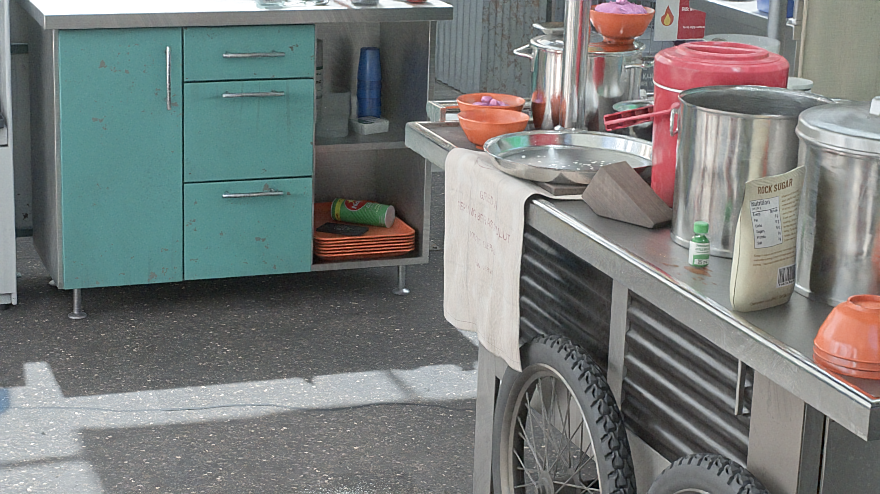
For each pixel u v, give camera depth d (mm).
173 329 5086
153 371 4755
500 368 3770
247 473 4133
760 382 2796
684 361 3050
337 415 4497
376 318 5240
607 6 3827
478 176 3513
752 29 5319
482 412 3876
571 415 3455
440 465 4215
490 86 8158
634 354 3221
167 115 5023
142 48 4952
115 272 5087
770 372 2570
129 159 5018
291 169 5185
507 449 3576
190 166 5082
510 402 3528
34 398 4537
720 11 5424
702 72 3201
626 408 3247
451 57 8562
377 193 5764
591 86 3770
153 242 5102
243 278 5571
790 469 2730
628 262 2963
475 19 8288
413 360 4905
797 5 5063
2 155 5059
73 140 4952
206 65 5024
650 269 2901
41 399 4532
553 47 3780
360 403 4582
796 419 2705
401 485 4097
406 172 5500
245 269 5215
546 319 3583
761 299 2735
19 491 3994
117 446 4257
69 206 4995
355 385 4705
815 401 2465
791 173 2737
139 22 4901
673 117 3077
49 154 5064
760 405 2800
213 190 5122
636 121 3419
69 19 4836
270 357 4889
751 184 2686
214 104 5060
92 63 4916
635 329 3212
